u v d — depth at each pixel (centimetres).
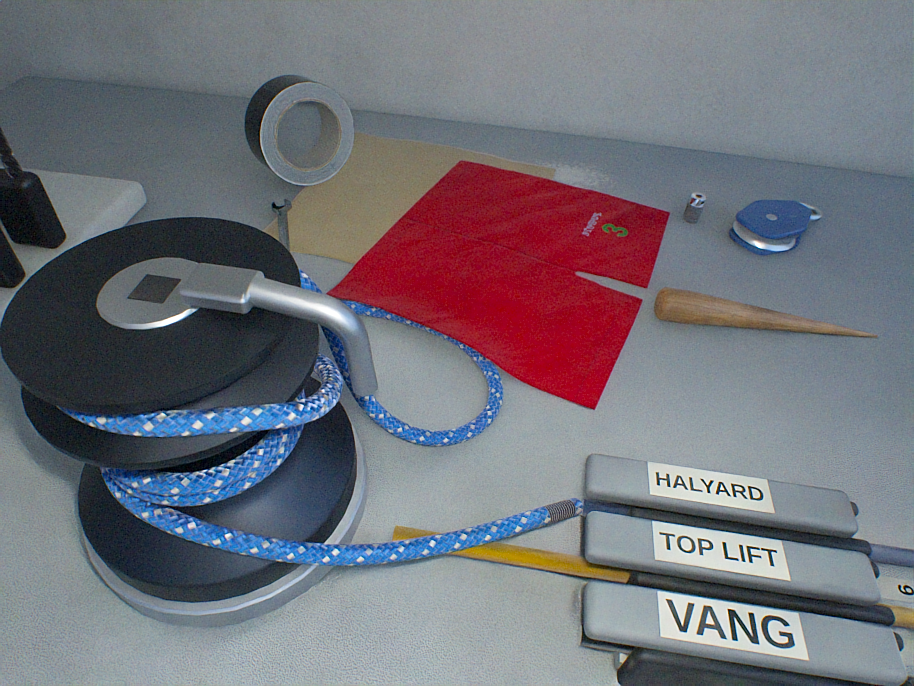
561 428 47.6
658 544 33.7
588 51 78.2
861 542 36.1
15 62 91.8
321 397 30.4
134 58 88.5
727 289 61.5
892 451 47.4
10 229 54.5
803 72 75.7
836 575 32.8
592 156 80.9
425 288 58.7
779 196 75.8
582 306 58.0
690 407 49.8
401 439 46.1
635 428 47.9
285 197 69.8
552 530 41.2
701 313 55.4
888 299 61.7
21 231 54.4
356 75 85.3
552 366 52.1
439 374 51.1
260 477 33.1
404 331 54.7
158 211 66.6
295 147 78.7
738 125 81.7
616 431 47.6
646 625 30.5
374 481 43.3
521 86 82.8
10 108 83.7
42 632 34.7
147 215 66.0
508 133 84.6
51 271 30.1
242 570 33.4
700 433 47.9
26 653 33.8
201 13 82.4
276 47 84.2
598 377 51.4
